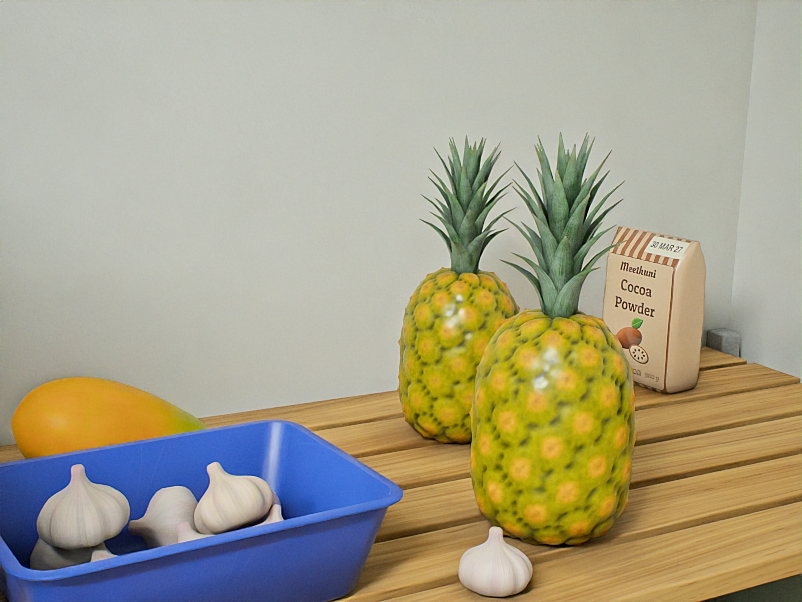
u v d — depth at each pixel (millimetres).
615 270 1305
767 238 1441
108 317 1110
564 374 841
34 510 825
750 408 1232
